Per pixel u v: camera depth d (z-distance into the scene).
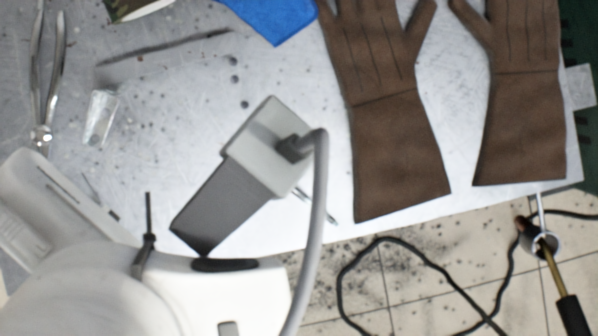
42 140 0.931
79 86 0.951
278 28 0.952
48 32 0.956
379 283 1.765
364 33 0.941
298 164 0.332
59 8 0.959
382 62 0.935
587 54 1.150
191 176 0.944
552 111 0.929
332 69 0.959
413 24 0.948
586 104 0.963
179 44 0.958
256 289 0.315
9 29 0.955
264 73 0.957
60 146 0.944
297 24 0.957
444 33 0.965
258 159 0.327
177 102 0.951
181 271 0.310
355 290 1.763
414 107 0.927
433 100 0.958
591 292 1.770
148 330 0.253
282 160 0.330
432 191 0.922
